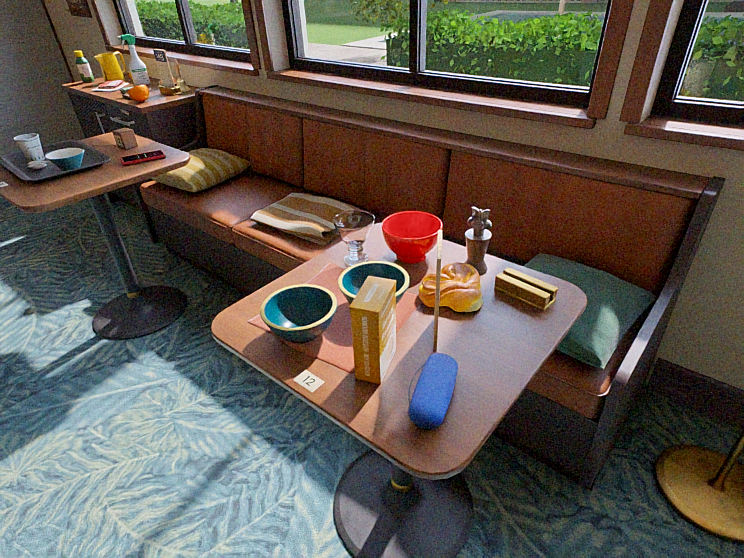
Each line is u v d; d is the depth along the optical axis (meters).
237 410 1.783
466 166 1.703
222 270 2.340
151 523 1.441
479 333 0.964
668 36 1.337
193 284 2.500
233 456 1.619
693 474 1.475
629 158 1.492
